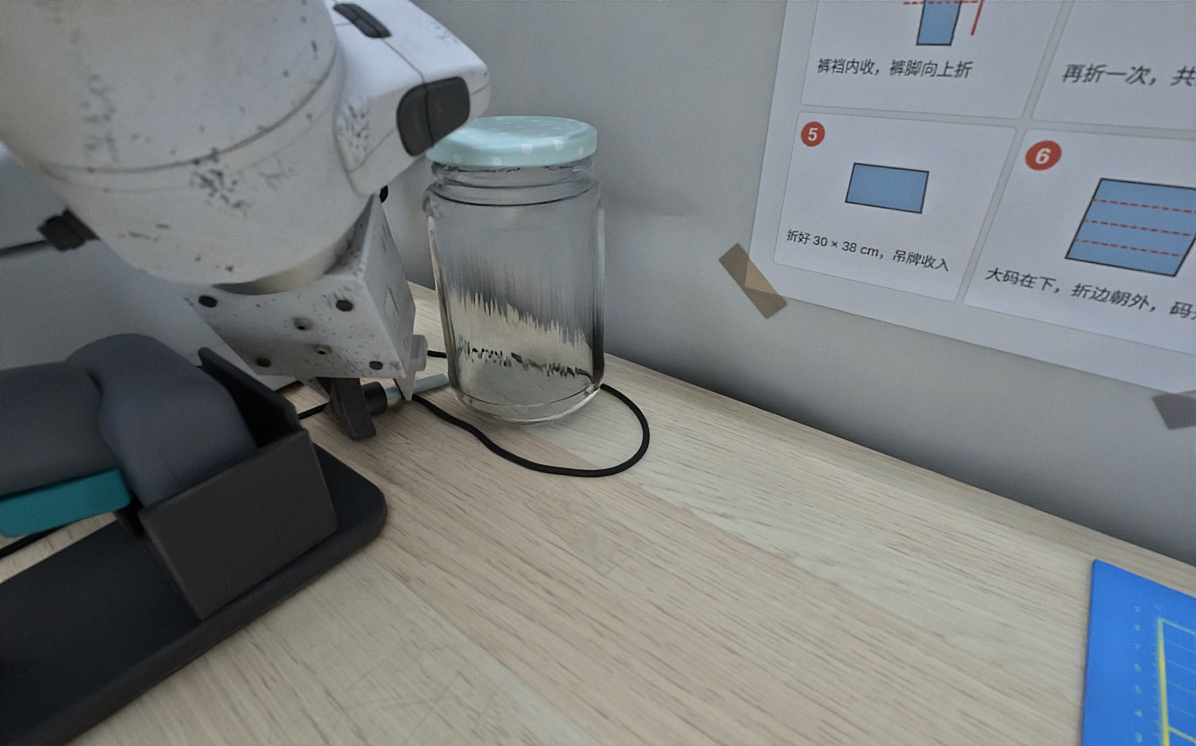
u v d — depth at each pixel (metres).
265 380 0.347
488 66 0.386
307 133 0.151
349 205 0.180
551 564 0.248
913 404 0.305
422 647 0.216
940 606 0.228
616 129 0.346
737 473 0.297
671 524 0.267
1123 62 0.207
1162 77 0.202
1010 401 0.276
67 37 0.108
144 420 0.181
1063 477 0.276
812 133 0.280
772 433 0.325
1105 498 0.269
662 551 0.254
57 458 0.180
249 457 0.204
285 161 0.150
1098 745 0.181
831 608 0.228
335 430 0.332
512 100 0.385
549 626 0.223
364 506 0.257
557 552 0.254
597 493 0.285
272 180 0.151
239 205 0.150
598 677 0.205
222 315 0.229
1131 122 0.212
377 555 0.254
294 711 0.196
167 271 0.167
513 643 0.217
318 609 0.231
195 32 0.119
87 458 0.187
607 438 0.323
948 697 0.198
